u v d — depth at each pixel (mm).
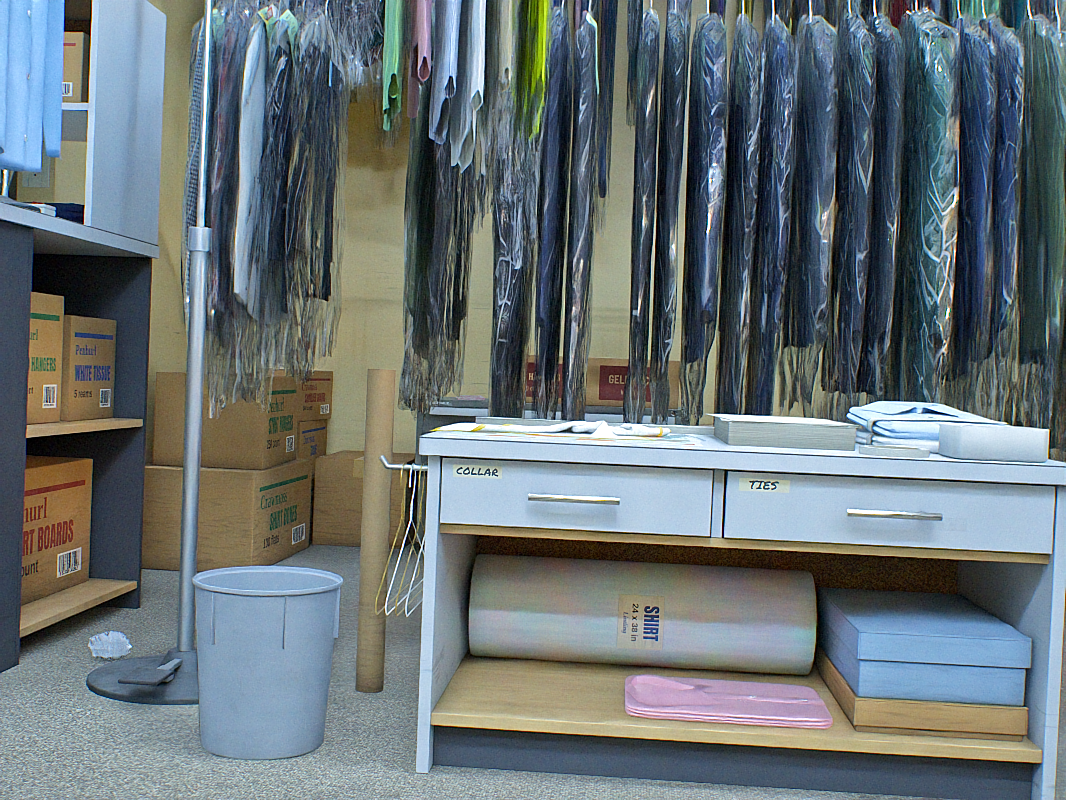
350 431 4783
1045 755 1839
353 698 2332
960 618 2028
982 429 1849
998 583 2099
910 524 1849
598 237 4696
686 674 2234
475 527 1922
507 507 1897
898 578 2362
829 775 1909
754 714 1923
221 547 3629
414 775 1905
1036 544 1835
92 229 2700
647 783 1912
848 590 2262
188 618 2396
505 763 1949
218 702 1950
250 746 1941
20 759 1898
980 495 1840
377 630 2377
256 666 1930
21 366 2435
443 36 2029
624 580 2230
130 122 2887
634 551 2401
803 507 1861
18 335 2417
